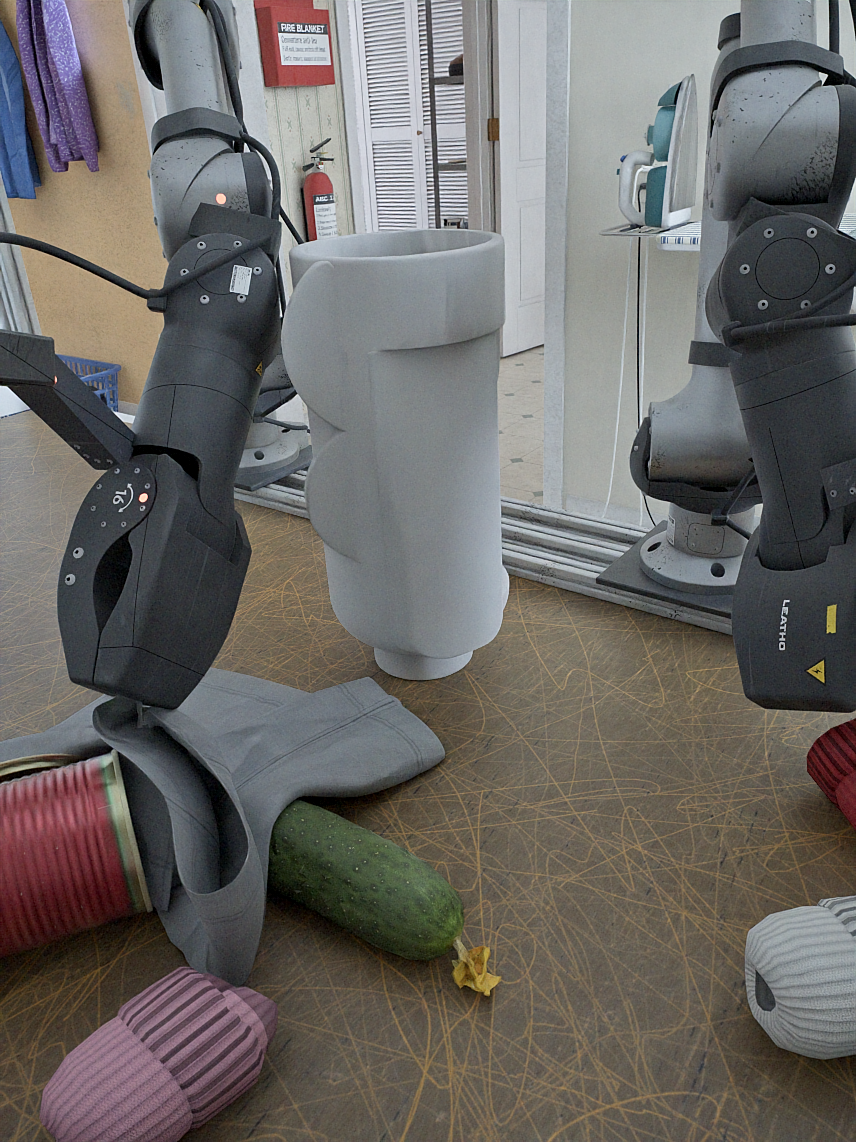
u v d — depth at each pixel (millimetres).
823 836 496
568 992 418
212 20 667
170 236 549
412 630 589
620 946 439
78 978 441
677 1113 366
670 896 465
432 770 564
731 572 688
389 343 511
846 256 463
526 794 539
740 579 519
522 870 486
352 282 500
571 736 586
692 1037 395
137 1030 359
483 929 453
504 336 4419
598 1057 389
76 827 427
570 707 614
